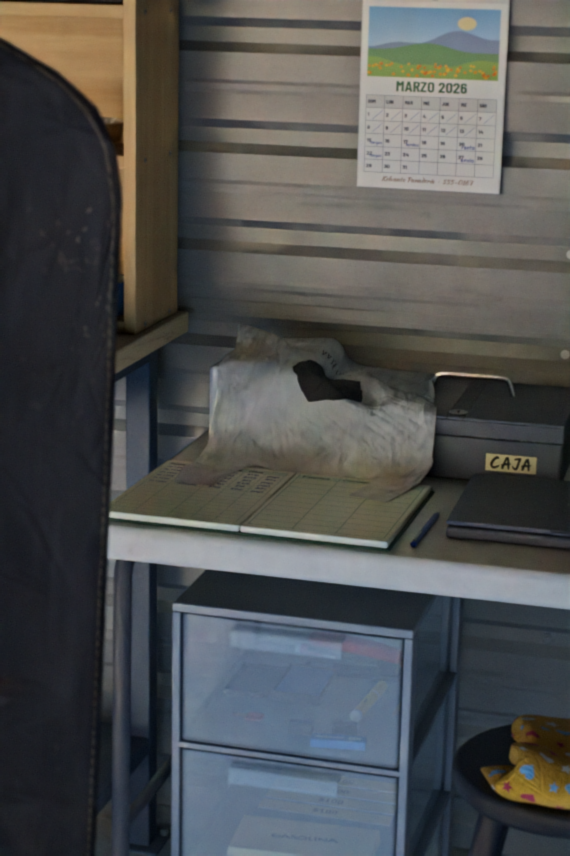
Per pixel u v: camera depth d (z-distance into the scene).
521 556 2.187
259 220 2.775
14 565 0.636
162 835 3.030
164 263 2.733
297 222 2.759
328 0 2.666
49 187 0.606
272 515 2.290
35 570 0.635
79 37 2.736
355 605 2.413
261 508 2.318
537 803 2.163
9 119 0.606
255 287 2.800
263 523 2.256
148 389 2.795
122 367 2.550
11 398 0.623
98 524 0.634
